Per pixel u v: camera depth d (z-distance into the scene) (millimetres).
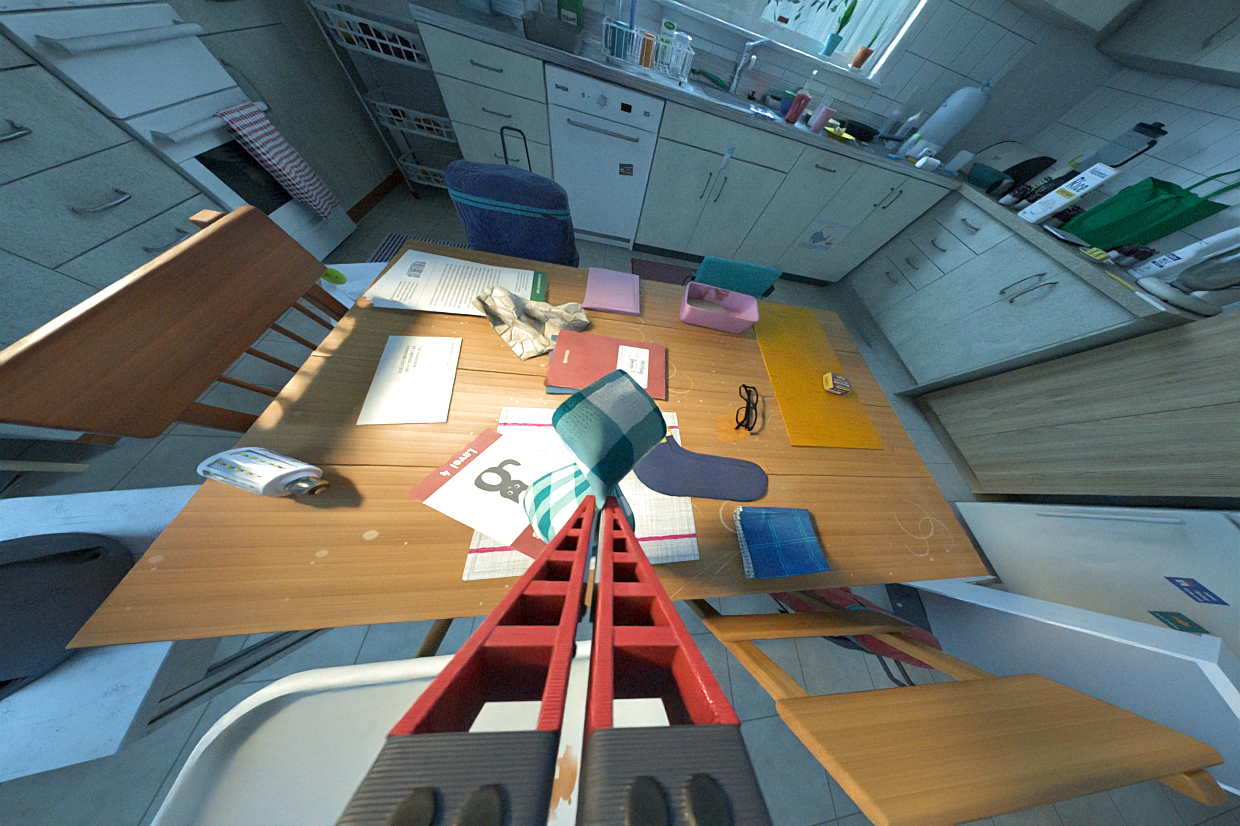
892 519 436
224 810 187
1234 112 1094
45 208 651
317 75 1198
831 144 1324
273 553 265
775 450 458
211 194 913
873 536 413
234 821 186
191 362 269
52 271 668
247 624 239
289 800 195
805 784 760
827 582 363
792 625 399
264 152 973
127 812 539
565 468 225
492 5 1181
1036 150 1599
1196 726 536
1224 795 205
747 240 1851
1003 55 1307
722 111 1212
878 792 174
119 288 227
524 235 610
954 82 1395
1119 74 1358
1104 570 952
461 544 301
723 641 361
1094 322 1080
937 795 174
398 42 1144
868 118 1528
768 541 362
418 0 992
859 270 2094
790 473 441
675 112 1223
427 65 1216
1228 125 1102
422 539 296
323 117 1241
